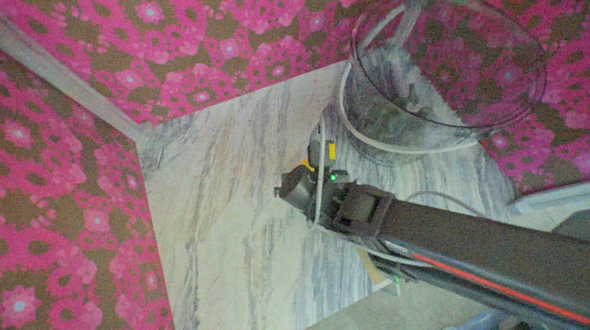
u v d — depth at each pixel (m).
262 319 0.451
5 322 0.211
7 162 0.269
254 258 0.491
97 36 0.379
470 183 0.556
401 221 0.235
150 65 0.459
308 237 0.508
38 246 0.265
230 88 0.604
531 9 0.405
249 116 0.621
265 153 0.581
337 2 0.511
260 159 0.575
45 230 0.280
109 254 0.361
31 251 0.256
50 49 0.367
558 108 0.423
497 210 0.533
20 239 0.250
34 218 0.273
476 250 0.186
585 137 0.404
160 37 0.421
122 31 0.387
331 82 0.665
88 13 0.348
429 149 0.354
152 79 0.488
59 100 0.390
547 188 0.490
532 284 0.158
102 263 0.341
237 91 0.624
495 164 0.575
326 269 0.484
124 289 0.362
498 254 0.177
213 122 0.613
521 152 0.511
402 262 0.318
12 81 0.318
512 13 0.431
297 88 0.656
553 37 0.393
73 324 0.268
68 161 0.357
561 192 0.445
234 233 0.509
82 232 0.330
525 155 0.506
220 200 0.536
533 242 0.169
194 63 0.496
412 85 0.563
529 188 0.524
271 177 0.558
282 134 0.601
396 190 0.548
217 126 0.609
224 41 0.480
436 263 0.218
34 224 0.271
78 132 0.403
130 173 0.510
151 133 0.589
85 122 0.432
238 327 0.445
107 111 0.477
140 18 0.382
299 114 0.624
